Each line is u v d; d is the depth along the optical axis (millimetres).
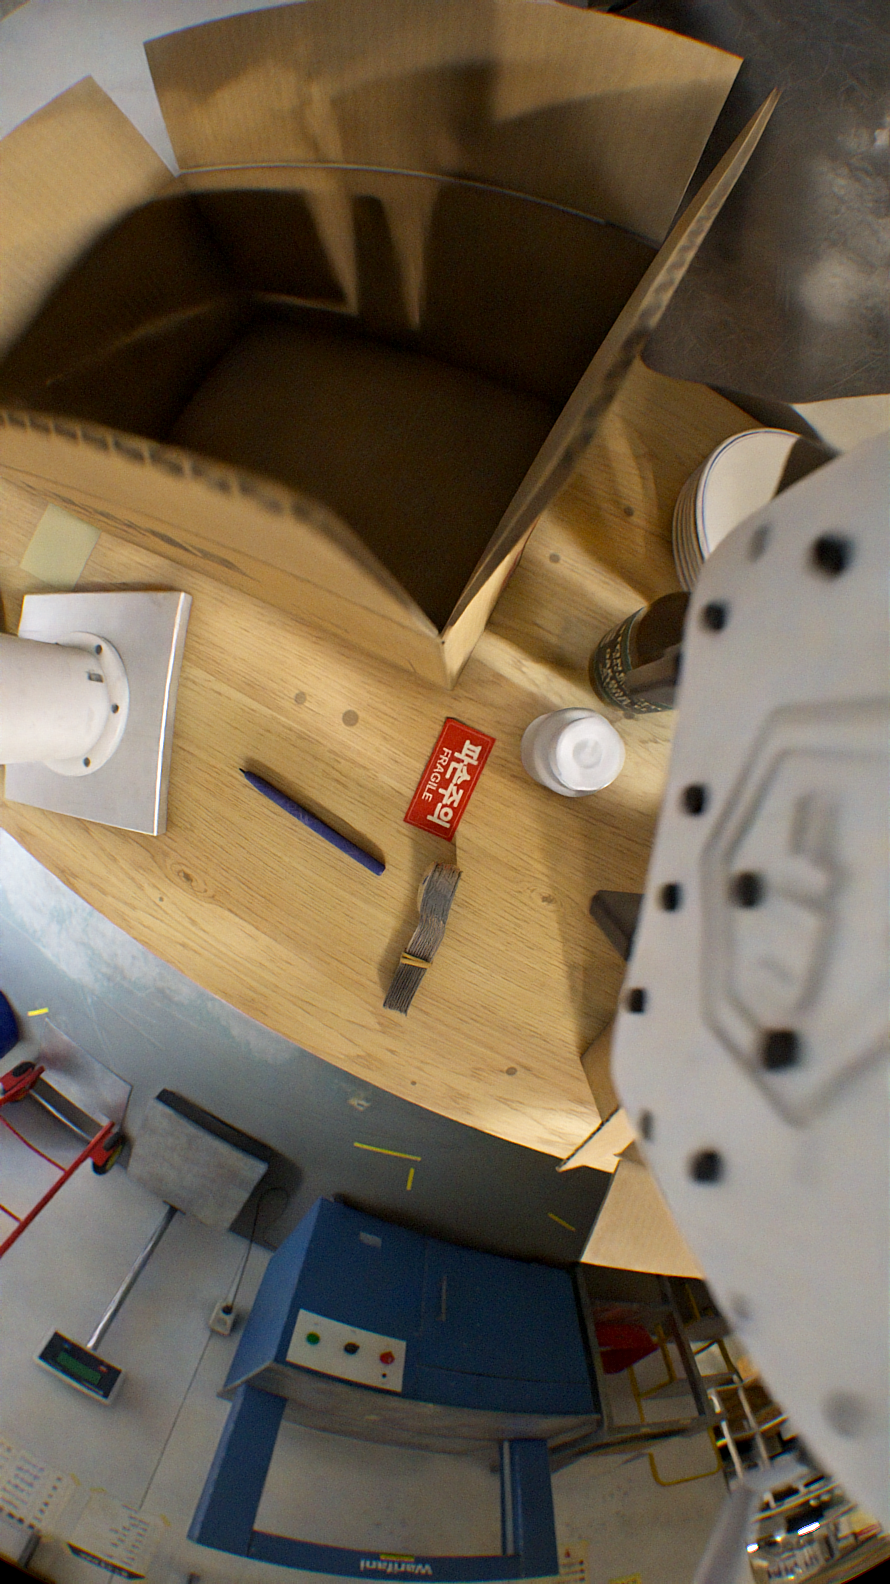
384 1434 622
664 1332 1398
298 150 144
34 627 371
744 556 58
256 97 97
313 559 81
